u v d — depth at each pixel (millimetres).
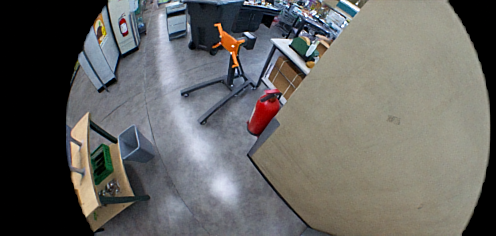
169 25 1293
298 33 2041
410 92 185
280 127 668
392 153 284
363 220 497
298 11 2819
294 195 1012
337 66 310
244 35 1068
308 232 1122
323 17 5589
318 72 365
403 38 136
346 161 446
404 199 273
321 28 1942
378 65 223
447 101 101
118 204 338
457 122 84
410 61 152
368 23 179
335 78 334
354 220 559
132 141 728
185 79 1499
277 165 938
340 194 558
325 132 464
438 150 149
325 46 1337
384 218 374
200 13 1111
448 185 109
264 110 702
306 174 704
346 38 244
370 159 358
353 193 484
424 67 128
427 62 115
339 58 292
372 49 212
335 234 851
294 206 1184
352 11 6729
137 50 1197
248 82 1735
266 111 704
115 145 526
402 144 248
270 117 752
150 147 903
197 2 878
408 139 229
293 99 505
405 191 266
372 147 336
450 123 105
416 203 226
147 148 809
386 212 357
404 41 138
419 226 200
